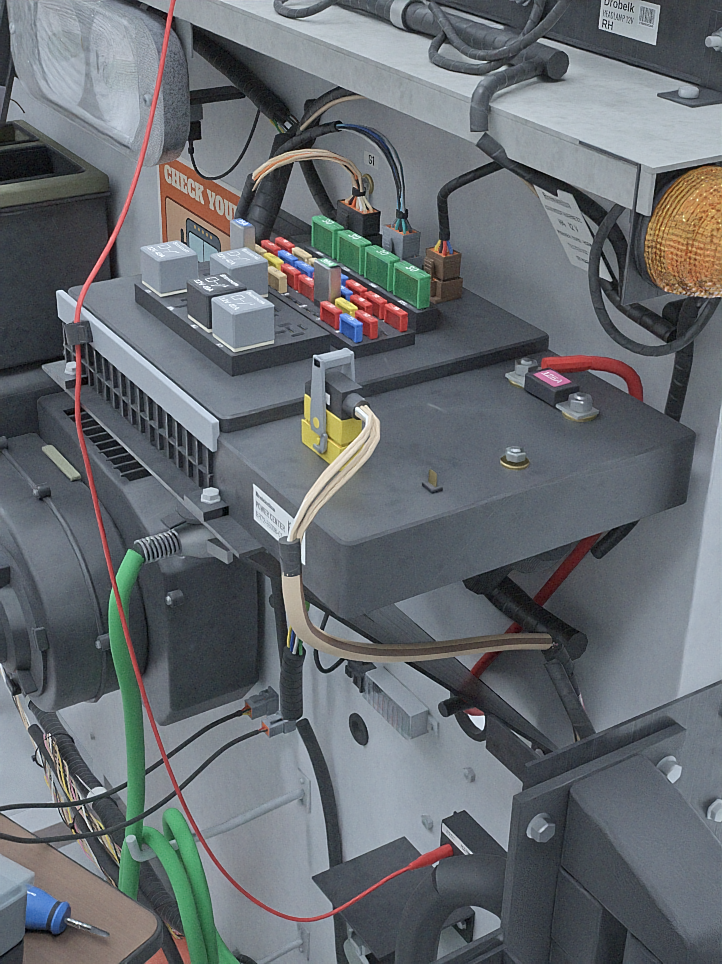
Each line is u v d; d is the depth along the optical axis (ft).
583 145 2.355
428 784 4.200
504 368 2.955
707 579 2.830
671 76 2.749
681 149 2.326
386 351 2.936
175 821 4.742
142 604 4.752
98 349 3.051
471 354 2.933
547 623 3.237
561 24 2.967
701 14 2.642
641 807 2.778
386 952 4.011
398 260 3.064
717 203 2.345
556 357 2.894
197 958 4.681
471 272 3.391
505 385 2.885
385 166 3.590
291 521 2.487
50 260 5.037
